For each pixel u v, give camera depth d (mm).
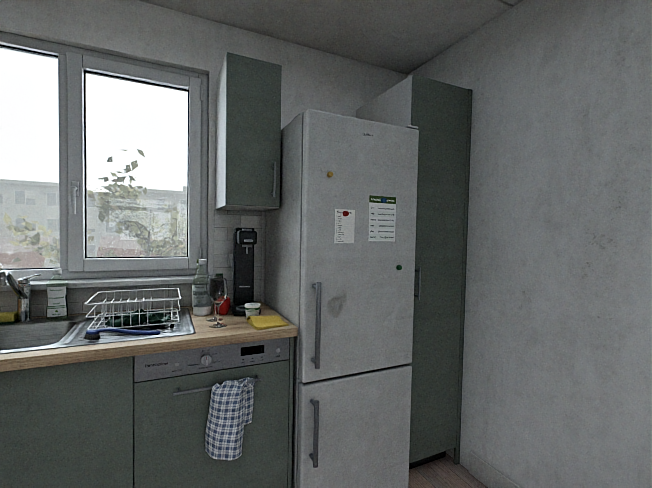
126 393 1226
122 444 1227
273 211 1831
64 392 1146
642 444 1224
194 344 1282
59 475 1150
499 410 1746
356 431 1571
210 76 1848
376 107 2028
